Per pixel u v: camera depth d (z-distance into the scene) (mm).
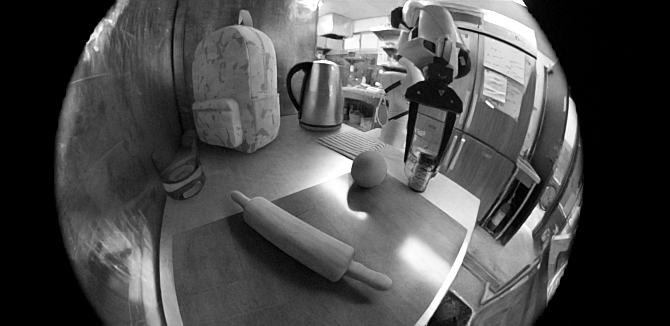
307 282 147
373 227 214
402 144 779
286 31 484
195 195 243
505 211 808
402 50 214
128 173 115
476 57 630
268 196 260
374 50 2325
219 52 248
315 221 220
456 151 1102
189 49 325
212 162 339
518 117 497
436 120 1222
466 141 994
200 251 157
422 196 272
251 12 367
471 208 241
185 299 99
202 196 243
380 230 209
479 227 1053
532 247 536
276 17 427
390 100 715
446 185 308
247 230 197
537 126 546
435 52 177
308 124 520
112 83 57
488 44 464
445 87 209
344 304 127
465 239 181
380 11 1671
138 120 150
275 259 167
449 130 228
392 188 290
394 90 669
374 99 2161
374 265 165
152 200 173
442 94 215
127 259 66
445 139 236
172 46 279
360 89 2314
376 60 2410
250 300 122
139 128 154
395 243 190
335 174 324
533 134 643
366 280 129
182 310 86
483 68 624
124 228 81
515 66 339
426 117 1269
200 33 315
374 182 256
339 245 147
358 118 2780
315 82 450
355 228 212
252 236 190
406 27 429
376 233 205
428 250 175
